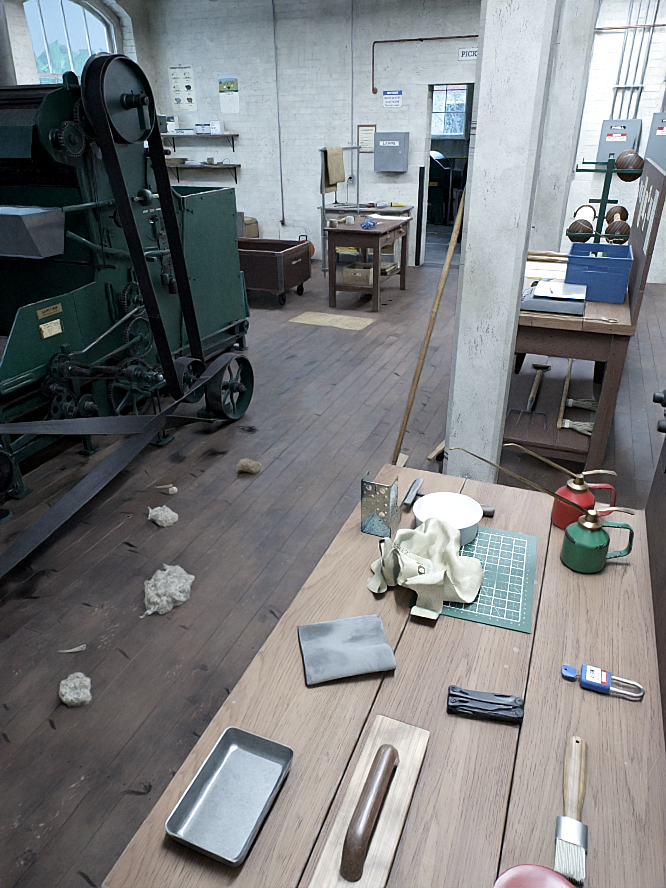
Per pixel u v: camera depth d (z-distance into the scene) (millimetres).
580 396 3720
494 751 864
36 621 2321
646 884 710
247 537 2790
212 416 3872
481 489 1491
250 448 3570
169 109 8590
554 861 733
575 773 819
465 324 2482
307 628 1072
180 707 1969
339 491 3139
